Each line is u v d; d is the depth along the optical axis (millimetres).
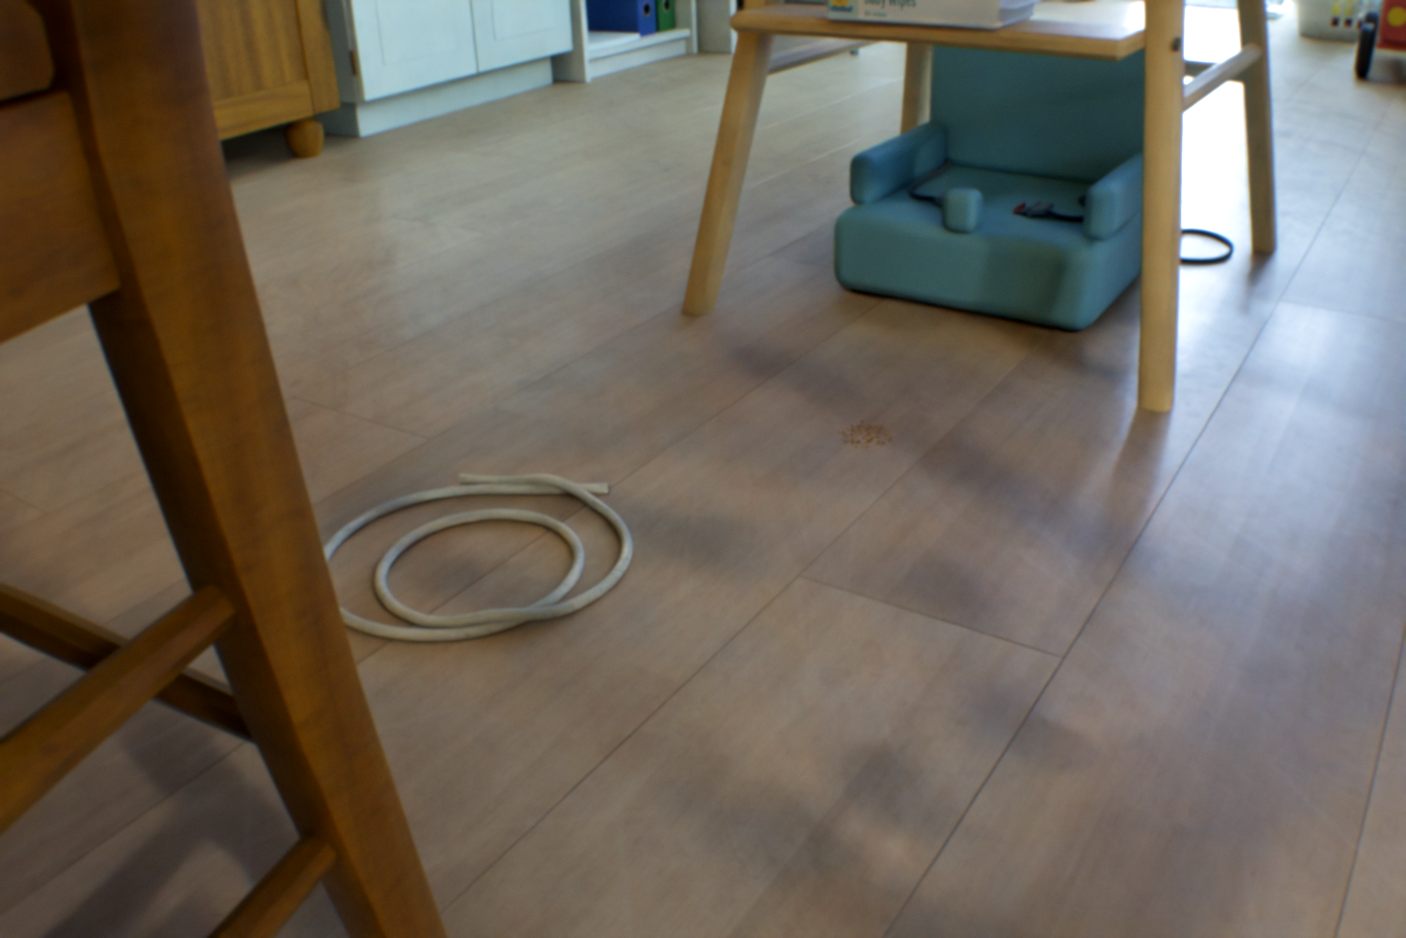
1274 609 783
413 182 1863
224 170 327
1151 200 1014
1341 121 2145
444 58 2247
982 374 1136
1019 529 885
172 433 338
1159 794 636
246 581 367
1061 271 1183
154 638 348
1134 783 645
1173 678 724
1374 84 2498
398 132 2211
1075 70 1328
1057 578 826
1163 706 701
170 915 577
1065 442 1007
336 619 407
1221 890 574
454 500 950
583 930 569
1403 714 682
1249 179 1406
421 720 712
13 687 745
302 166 2004
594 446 1026
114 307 320
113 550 896
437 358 1213
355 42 2066
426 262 1495
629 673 748
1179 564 836
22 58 269
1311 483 933
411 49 2170
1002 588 818
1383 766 644
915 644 765
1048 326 1242
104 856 613
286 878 421
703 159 1923
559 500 945
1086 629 772
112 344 330
